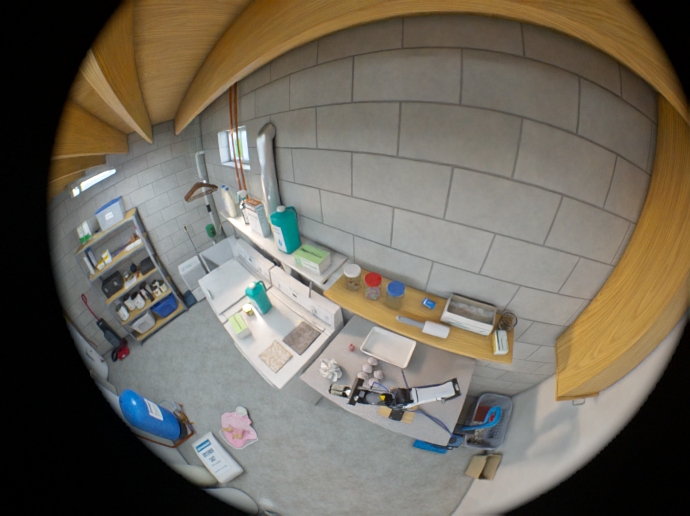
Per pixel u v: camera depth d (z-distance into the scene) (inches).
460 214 25.14
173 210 64.77
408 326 26.95
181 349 41.46
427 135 23.27
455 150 22.28
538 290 22.09
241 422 24.78
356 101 25.92
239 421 24.72
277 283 51.42
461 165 22.63
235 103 39.78
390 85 22.63
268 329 40.41
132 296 31.93
